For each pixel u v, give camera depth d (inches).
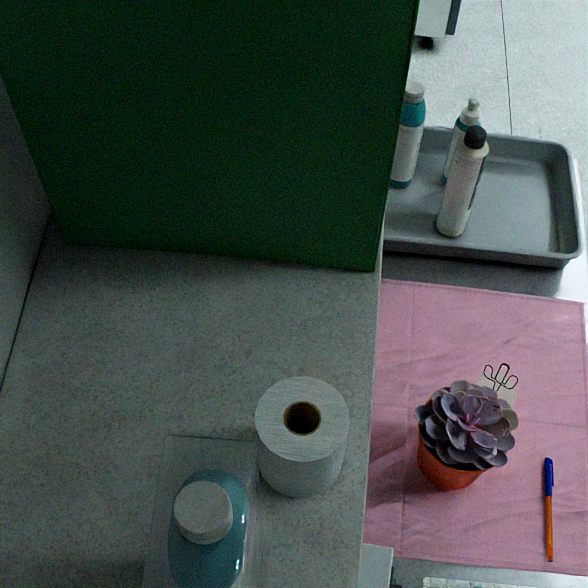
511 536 38.77
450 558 38.44
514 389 40.43
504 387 40.47
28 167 24.40
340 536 22.77
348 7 16.28
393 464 40.09
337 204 22.84
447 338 42.50
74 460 23.65
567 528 38.87
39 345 24.99
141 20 17.24
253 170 21.90
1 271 23.54
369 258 25.11
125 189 23.28
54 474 23.51
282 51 17.74
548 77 95.85
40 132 21.20
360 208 22.87
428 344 42.38
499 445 35.99
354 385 24.36
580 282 43.78
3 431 24.00
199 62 18.34
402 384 41.58
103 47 18.12
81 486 23.37
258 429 20.87
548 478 39.34
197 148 21.29
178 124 20.47
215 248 25.64
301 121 19.87
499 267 44.10
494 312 43.05
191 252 26.00
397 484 39.73
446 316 42.97
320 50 17.57
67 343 25.00
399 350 42.27
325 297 25.44
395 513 39.23
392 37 16.91
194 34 17.52
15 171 23.43
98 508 23.13
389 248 43.99
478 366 41.92
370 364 24.60
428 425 36.01
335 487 23.27
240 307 25.34
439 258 44.31
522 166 46.60
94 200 23.92
